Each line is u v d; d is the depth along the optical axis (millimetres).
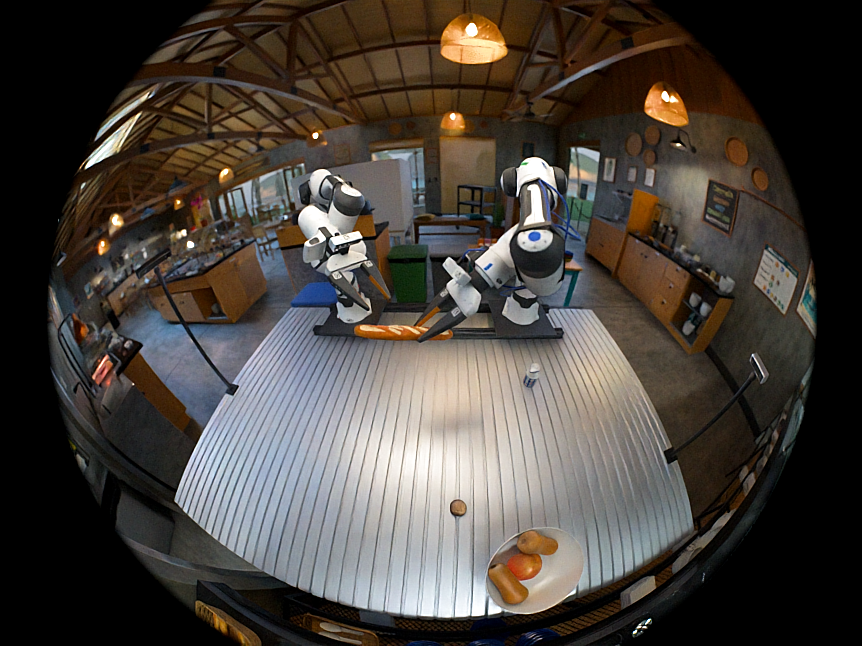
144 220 4455
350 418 706
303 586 226
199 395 1406
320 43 1722
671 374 1411
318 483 507
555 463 536
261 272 2924
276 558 278
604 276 3094
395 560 342
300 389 798
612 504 375
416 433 664
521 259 363
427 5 1195
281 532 353
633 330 1992
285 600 199
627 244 2586
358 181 2241
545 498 453
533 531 317
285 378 839
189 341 2057
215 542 457
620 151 2631
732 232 900
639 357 1665
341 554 339
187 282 1894
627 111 1971
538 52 1958
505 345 976
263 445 580
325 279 2240
